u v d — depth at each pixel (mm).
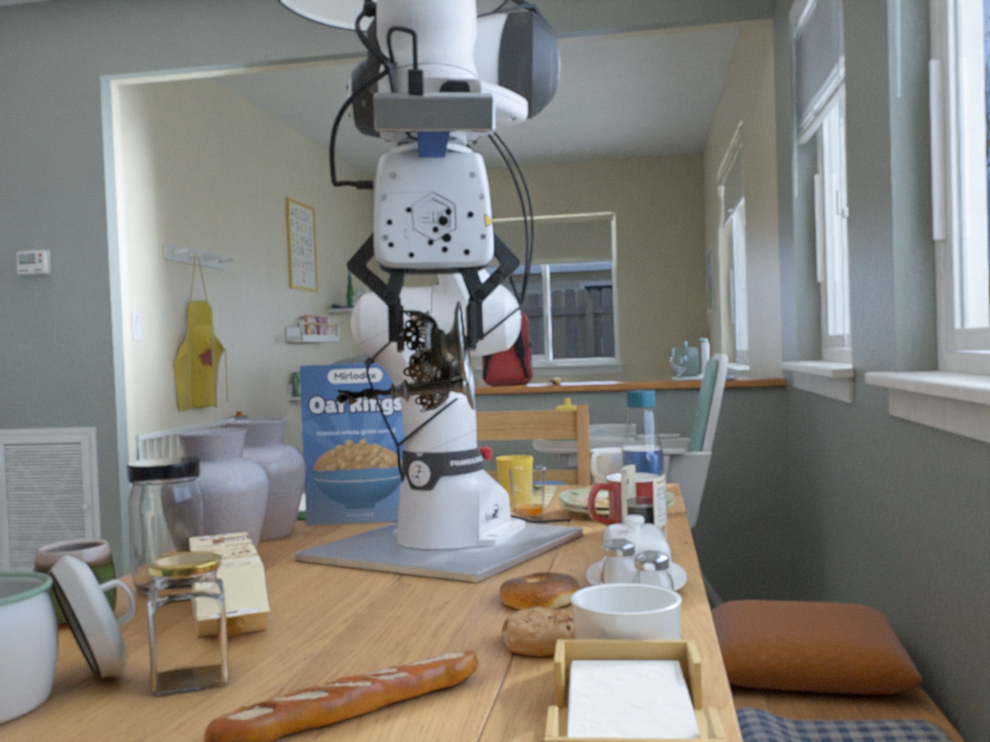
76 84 3451
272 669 876
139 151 3813
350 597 1125
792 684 1485
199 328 4180
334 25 1427
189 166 4231
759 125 3497
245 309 4774
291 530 1533
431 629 983
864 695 1494
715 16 3054
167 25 3382
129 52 3411
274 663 893
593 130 5838
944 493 1448
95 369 3474
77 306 3478
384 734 717
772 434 3064
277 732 709
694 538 3118
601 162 6785
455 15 767
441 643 934
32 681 783
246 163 4845
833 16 2212
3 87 3502
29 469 3521
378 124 671
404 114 670
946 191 1627
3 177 3514
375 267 7101
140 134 3825
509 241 6949
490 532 1378
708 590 2886
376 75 758
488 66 848
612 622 797
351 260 777
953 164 1600
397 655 902
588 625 812
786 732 1327
